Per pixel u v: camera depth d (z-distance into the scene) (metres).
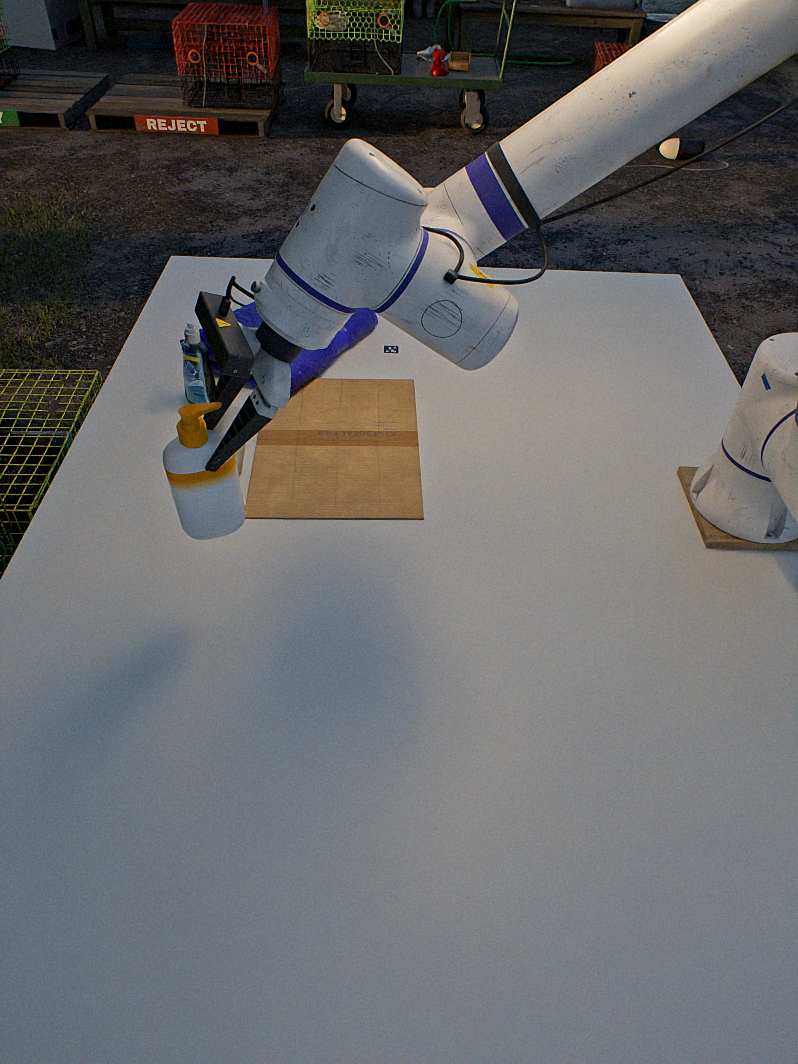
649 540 1.282
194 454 0.907
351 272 0.785
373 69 5.404
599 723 1.025
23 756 0.964
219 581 1.186
